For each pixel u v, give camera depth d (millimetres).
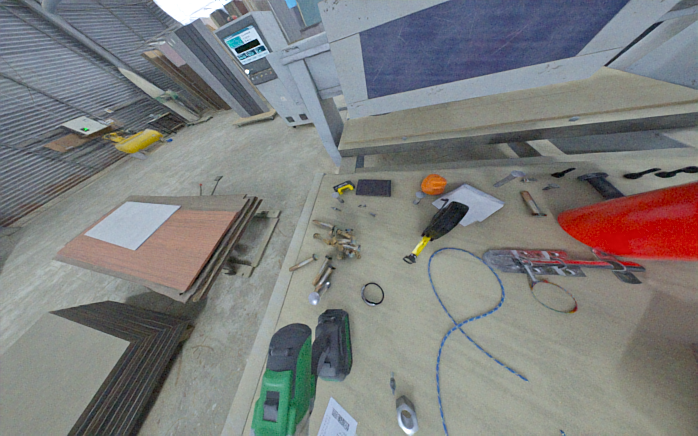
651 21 271
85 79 4461
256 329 1005
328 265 403
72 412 682
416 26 346
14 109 3589
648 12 262
